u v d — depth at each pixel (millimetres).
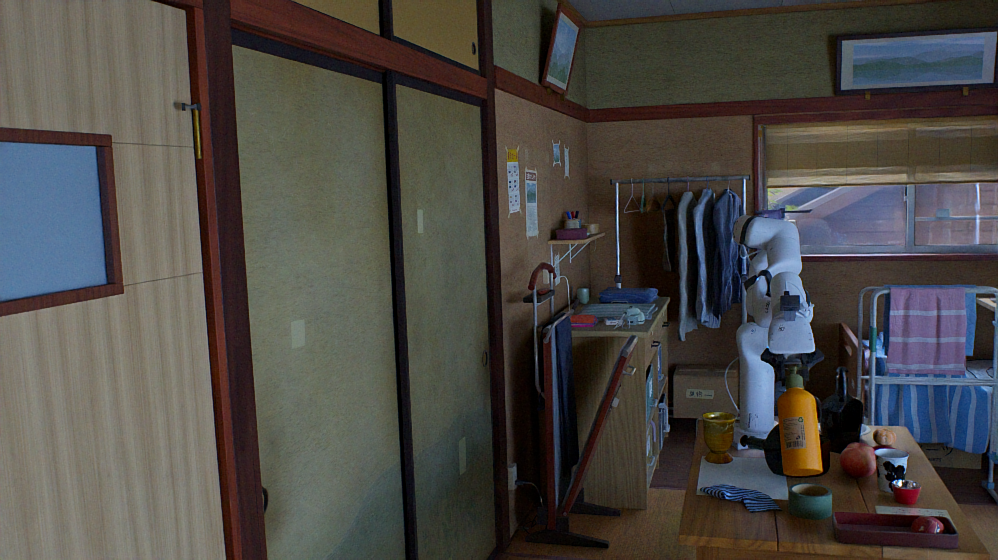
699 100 5048
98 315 1252
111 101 1277
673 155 5127
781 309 1912
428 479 2609
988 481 3762
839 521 1774
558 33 4013
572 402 3586
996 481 3898
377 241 2331
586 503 3726
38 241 1160
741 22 4931
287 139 1866
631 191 5221
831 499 1830
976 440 3966
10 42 1093
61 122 1180
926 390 4049
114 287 1281
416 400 2514
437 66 2624
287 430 1864
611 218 5274
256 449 1638
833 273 4963
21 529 1109
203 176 1484
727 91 4999
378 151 2338
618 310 4232
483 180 3168
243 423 1596
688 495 1987
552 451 3371
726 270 4761
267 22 1676
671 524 3575
